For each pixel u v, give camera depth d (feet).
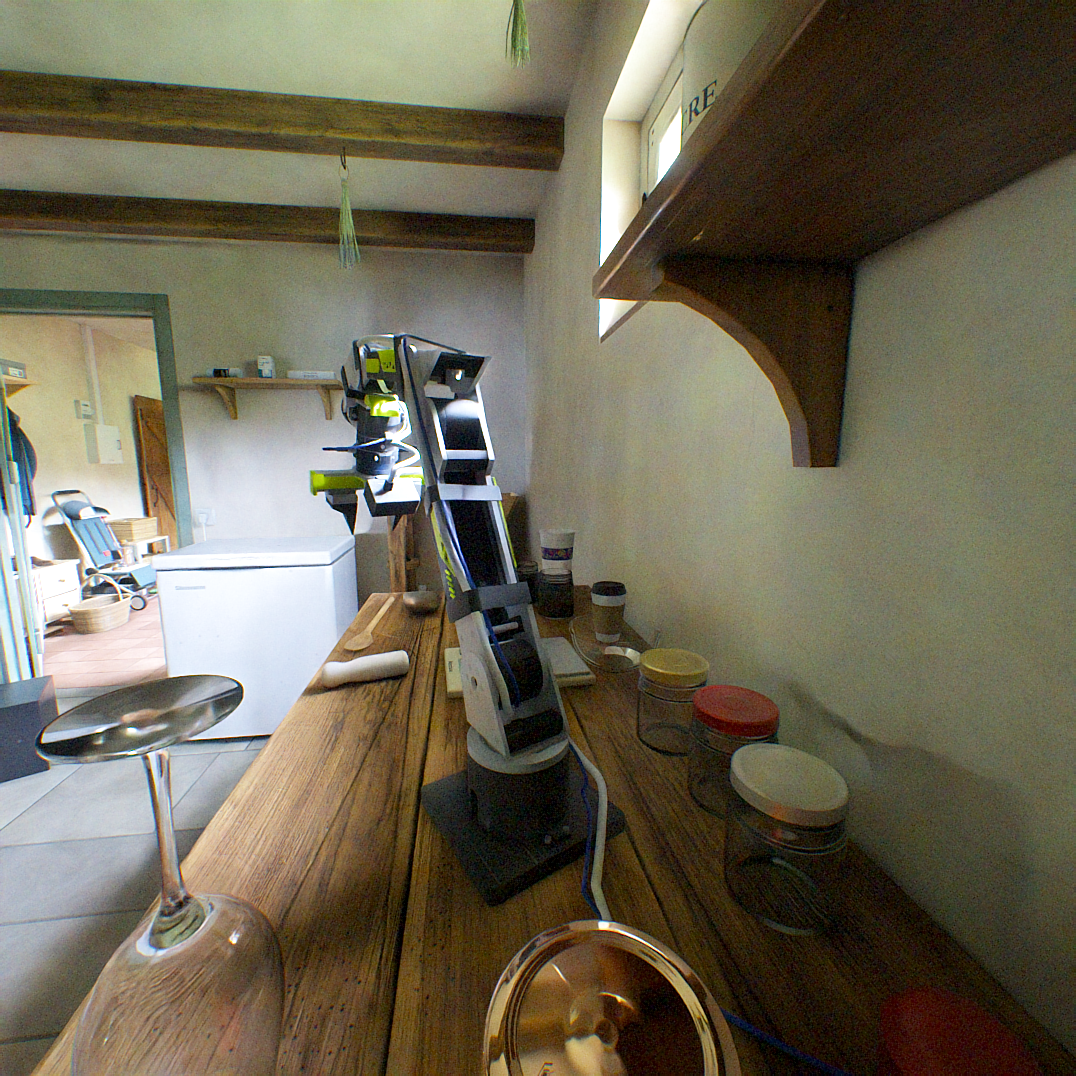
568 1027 0.543
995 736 1.032
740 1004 0.975
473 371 1.626
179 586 6.504
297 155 5.520
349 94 4.616
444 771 1.721
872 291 1.312
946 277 1.112
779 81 0.696
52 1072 0.872
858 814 1.403
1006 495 1.000
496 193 6.319
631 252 1.263
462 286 8.233
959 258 1.082
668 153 3.422
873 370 1.315
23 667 8.449
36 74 4.321
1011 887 1.008
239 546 7.143
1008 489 0.996
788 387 1.392
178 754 6.716
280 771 1.727
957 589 1.104
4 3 3.690
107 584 14.012
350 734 1.961
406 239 6.825
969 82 0.700
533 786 1.330
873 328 1.311
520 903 1.202
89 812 5.599
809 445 1.411
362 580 8.742
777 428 1.722
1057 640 0.919
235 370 7.561
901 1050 0.800
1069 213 0.885
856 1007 0.969
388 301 8.121
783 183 0.950
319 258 7.896
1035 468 0.948
